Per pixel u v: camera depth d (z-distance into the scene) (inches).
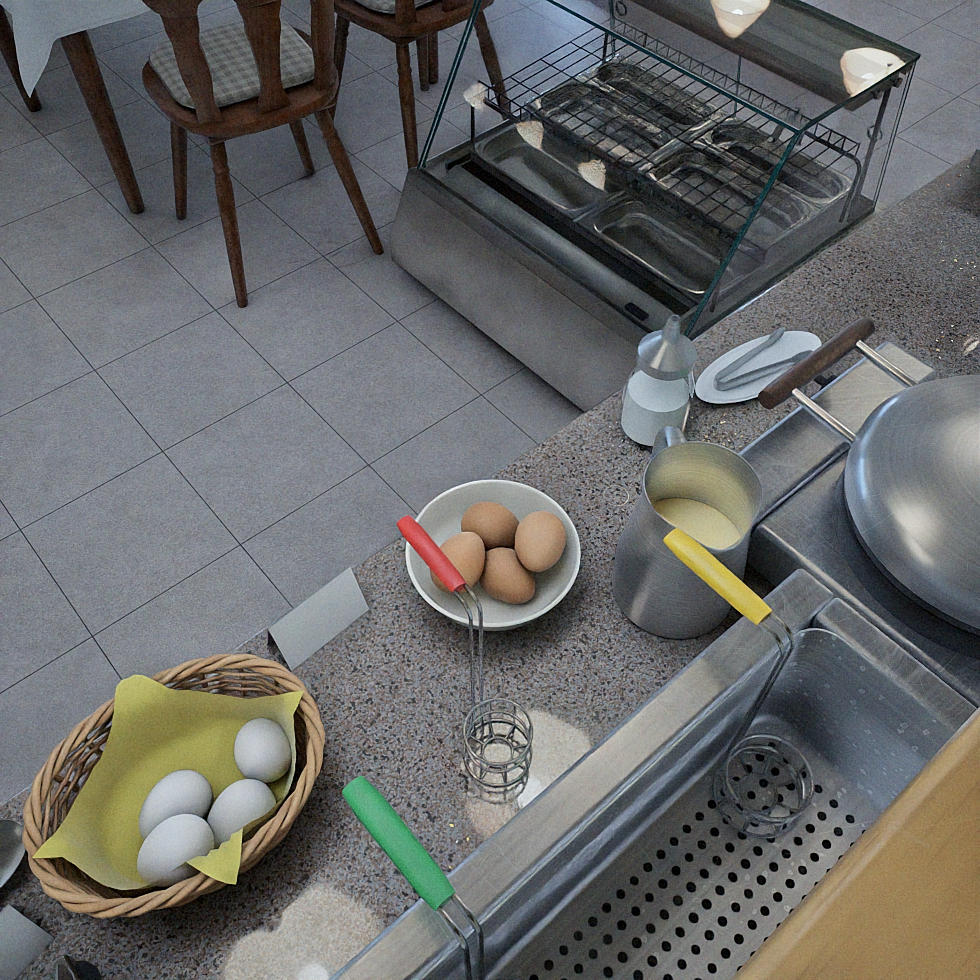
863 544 28.88
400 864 15.76
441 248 87.88
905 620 28.58
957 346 40.00
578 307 78.64
